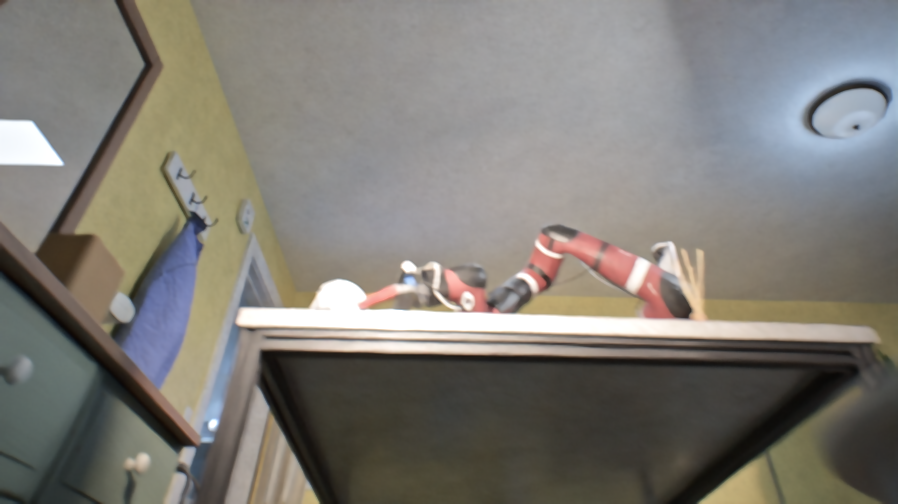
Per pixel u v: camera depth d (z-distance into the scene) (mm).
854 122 2739
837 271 3882
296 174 3167
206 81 2563
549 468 1931
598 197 3318
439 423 1627
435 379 1411
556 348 1224
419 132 2938
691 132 2943
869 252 3720
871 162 3108
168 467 1381
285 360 1331
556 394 1480
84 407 1078
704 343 1252
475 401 1512
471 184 3234
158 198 2185
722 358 1233
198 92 2489
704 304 4118
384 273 3893
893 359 3918
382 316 1236
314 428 1651
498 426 1645
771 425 1586
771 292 4076
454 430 1667
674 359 1231
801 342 1267
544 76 2678
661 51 2579
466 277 1642
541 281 1957
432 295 1598
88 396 1090
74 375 1036
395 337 1219
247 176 3077
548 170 3150
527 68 2644
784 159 3089
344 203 3351
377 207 3380
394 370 1373
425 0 2389
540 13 2434
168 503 2323
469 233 3570
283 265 3746
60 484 1037
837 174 3177
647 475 1991
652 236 3593
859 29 2499
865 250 3704
